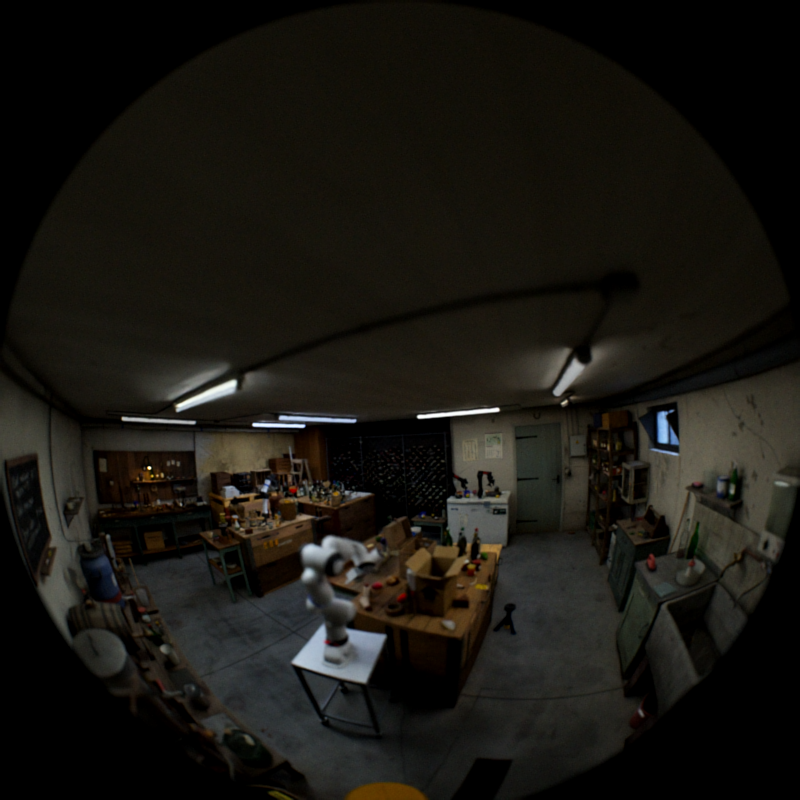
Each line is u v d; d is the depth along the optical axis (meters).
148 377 0.884
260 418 3.503
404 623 1.219
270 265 0.395
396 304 0.612
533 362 1.204
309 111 0.126
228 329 0.620
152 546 2.445
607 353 1.000
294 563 3.031
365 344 0.887
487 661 1.412
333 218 0.310
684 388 1.155
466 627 1.130
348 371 1.243
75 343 0.334
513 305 0.614
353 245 0.380
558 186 0.222
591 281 0.449
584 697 0.619
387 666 1.104
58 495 0.568
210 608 1.859
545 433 4.222
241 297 0.479
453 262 0.442
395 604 1.388
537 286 0.509
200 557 3.052
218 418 3.170
